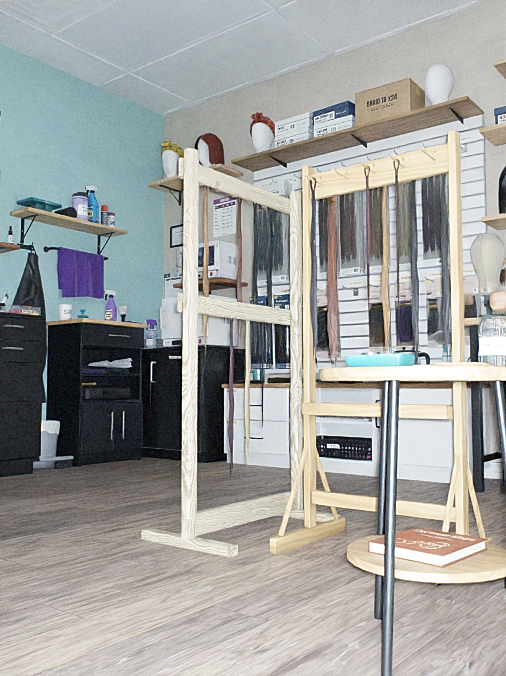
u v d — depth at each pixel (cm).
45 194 431.8
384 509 136.4
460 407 179.5
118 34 398.9
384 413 136.1
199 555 191.6
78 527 229.4
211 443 424.6
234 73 448.6
